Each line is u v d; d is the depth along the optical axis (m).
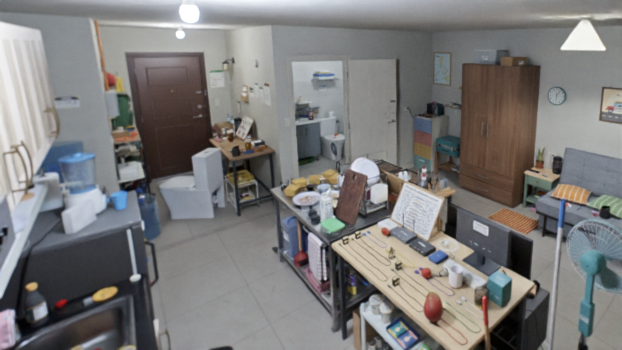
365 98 5.040
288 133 4.390
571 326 2.615
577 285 3.066
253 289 2.987
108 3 2.002
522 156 4.526
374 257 2.212
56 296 1.742
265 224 4.081
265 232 3.906
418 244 2.304
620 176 3.761
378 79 5.121
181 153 5.503
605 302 2.864
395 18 3.021
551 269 3.288
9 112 1.164
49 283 1.718
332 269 2.464
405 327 2.103
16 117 1.232
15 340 1.350
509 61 4.351
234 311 2.740
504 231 1.954
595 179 3.946
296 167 4.516
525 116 4.436
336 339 2.484
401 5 2.027
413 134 5.995
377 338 2.317
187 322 2.635
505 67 4.325
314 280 2.767
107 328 1.706
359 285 2.833
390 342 2.015
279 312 2.732
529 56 4.670
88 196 1.943
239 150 4.195
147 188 4.840
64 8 2.357
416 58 5.806
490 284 1.819
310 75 6.387
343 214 2.673
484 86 4.603
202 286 3.022
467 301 1.823
